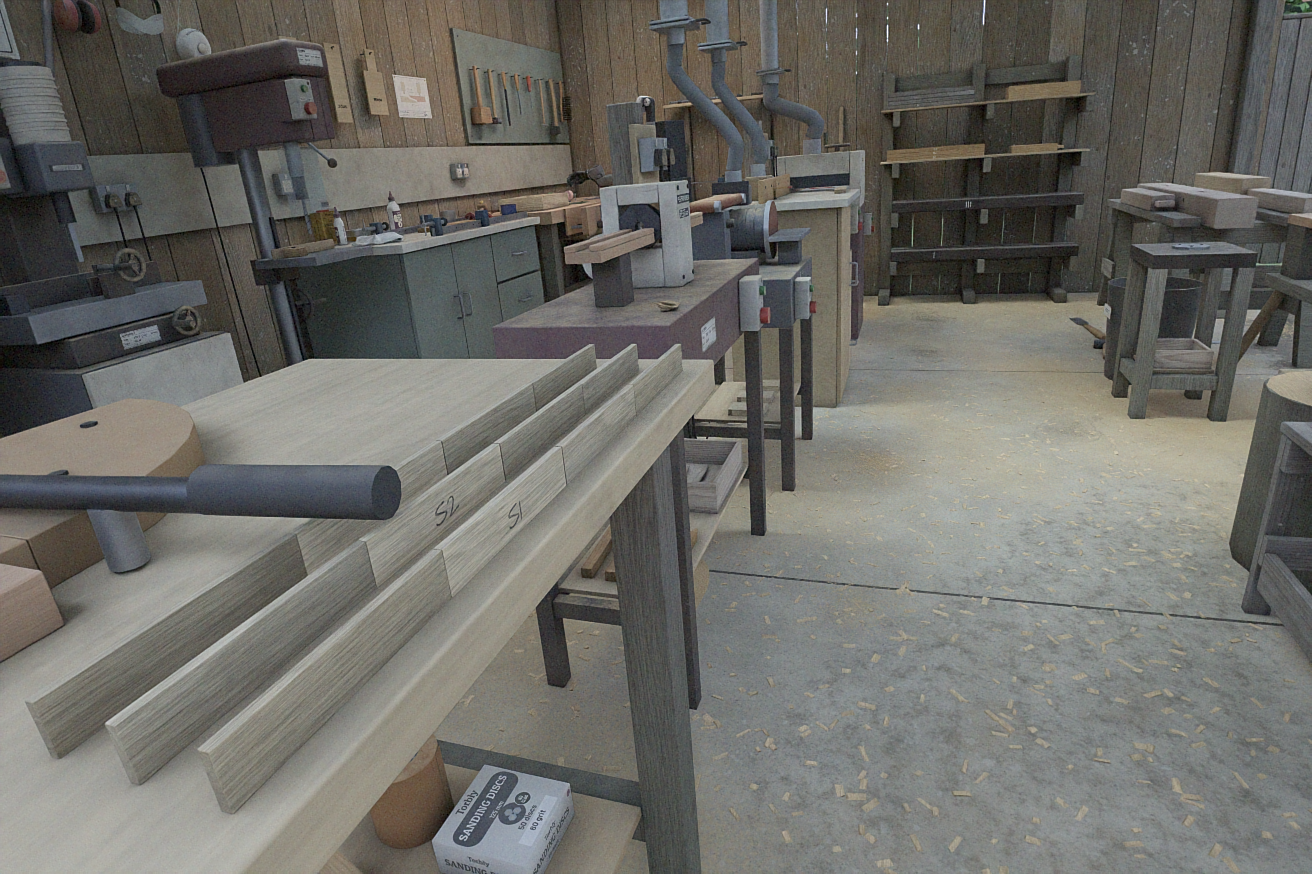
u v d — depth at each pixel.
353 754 0.296
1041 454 2.545
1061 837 1.148
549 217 4.101
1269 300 2.872
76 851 0.255
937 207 4.812
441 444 0.552
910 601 1.795
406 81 3.912
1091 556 1.909
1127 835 1.138
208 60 2.418
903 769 1.310
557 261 4.295
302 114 2.354
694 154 5.556
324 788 0.281
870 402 3.217
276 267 2.568
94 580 0.450
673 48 2.495
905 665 1.575
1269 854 1.078
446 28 4.226
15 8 2.152
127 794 0.280
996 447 2.637
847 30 4.932
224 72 2.413
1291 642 1.519
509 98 4.884
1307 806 1.147
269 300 3.134
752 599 1.864
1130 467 2.386
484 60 4.578
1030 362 3.581
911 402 3.172
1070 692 1.450
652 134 2.091
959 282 5.269
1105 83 4.564
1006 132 4.842
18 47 2.169
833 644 1.665
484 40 4.567
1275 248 4.638
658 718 0.929
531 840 0.894
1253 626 1.580
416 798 0.942
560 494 0.515
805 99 5.171
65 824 0.267
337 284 3.145
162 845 0.255
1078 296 4.920
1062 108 4.664
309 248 2.697
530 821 0.922
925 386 3.364
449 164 4.288
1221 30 4.274
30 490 0.446
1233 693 1.400
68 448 0.596
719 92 3.085
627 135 2.020
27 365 2.015
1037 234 4.996
